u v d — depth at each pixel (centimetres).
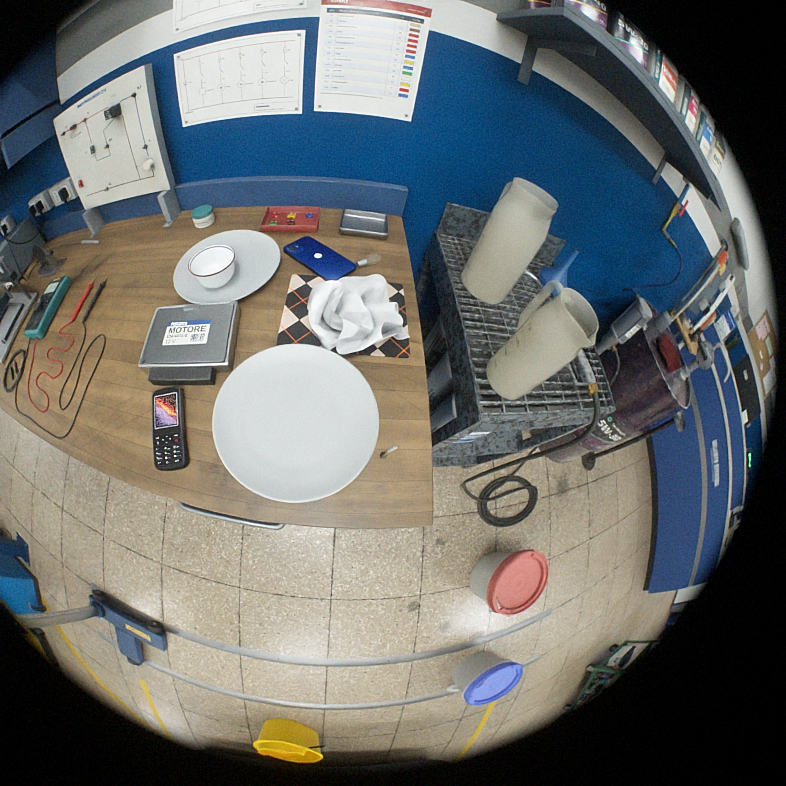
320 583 84.3
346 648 65.0
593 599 58.9
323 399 36.3
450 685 44.7
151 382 34.1
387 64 32.4
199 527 91.3
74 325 39.3
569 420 49.1
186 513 93.7
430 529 99.8
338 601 79.8
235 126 44.7
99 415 31.2
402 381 39.5
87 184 43.2
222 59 29.0
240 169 55.0
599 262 65.9
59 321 39.3
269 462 31.1
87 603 44.5
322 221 59.5
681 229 35.9
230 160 52.5
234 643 60.0
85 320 40.0
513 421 41.7
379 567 89.8
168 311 39.8
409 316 46.1
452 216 62.9
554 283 59.8
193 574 77.9
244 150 50.6
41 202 41.6
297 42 28.0
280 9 20.0
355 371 37.6
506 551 91.4
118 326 40.3
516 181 51.5
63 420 29.0
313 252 51.6
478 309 54.7
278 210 59.9
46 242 57.2
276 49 29.1
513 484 110.9
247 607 73.4
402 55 30.1
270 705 35.1
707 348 35.5
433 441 59.0
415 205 63.2
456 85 34.2
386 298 45.7
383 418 36.3
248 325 42.6
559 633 51.0
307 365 38.5
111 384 34.3
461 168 52.1
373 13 21.6
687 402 44.1
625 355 67.7
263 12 20.2
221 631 62.9
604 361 80.2
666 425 60.4
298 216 59.7
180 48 23.4
